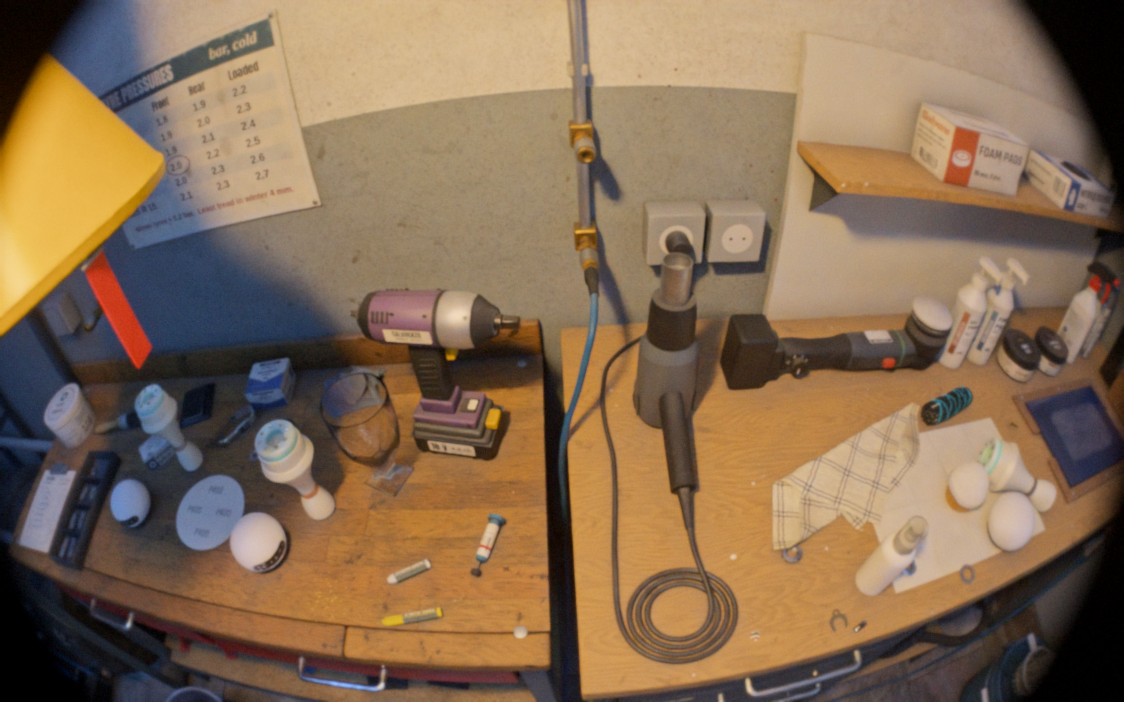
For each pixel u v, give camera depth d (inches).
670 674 18.92
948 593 18.84
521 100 25.85
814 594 20.65
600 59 24.37
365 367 37.01
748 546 23.08
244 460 31.01
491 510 28.00
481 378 35.48
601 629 20.83
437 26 22.75
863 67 22.55
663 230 29.25
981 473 20.70
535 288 34.13
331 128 26.05
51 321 30.53
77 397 31.79
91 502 27.27
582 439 28.76
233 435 31.99
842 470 25.11
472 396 30.18
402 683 41.24
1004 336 29.29
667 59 24.31
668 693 23.22
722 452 27.33
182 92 22.64
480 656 21.85
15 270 7.03
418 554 26.10
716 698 26.62
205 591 23.67
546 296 34.58
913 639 37.63
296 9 20.99
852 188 22.34
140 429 33.28
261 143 25.82
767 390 30.28
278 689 39.81
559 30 23.26
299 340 35.47
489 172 28.64
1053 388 26.71
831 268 31.93
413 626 23.03
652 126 26.97
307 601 23.83
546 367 38.79
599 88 25.49
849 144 25.92
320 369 37.17
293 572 25.10
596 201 30.10
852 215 29.16
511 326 24.77
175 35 20.25
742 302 35.27
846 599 20.11
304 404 34.61
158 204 27.35
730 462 26.81
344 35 22.48
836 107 24.43
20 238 7.07
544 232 31.40
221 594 23.65
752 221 28.81
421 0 21.68
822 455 25.89
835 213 29.13
